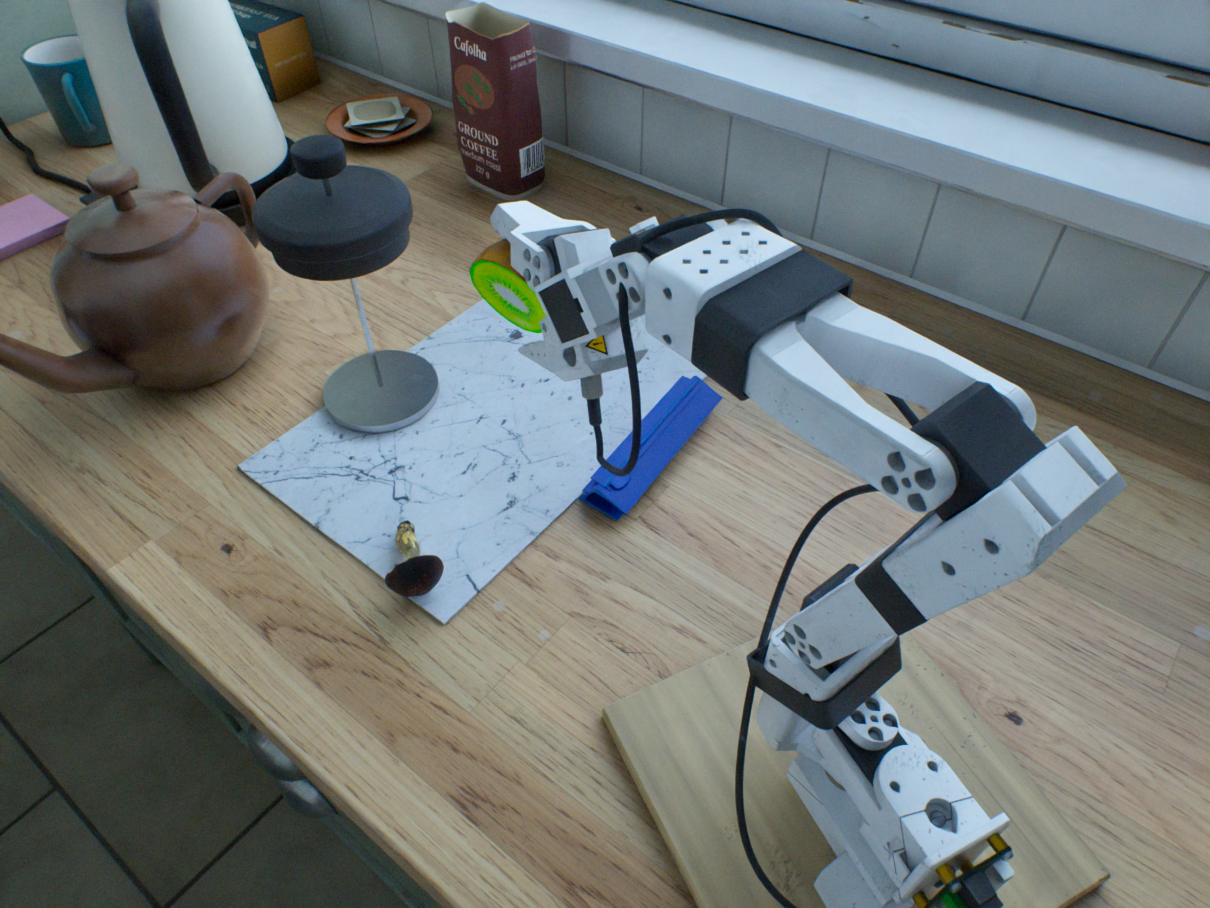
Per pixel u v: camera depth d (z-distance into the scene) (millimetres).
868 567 286
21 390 650
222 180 661
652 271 303
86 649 1520
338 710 468
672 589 523
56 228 798
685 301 294
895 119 660
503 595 520
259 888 1245
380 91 1021
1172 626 505
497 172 824
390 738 457
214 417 629
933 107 674
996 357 677
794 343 283
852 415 256
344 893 1240
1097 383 655
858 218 740
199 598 519
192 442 611
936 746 443
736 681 468
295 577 530
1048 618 509
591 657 491
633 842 419
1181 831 423
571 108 874
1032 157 617
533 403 636
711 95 730
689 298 292
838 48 757
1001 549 231
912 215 706
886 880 377
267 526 558
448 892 404
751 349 282
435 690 476
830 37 761
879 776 357
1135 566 535
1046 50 661
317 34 1069
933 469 240
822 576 530
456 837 421
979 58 694
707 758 438
